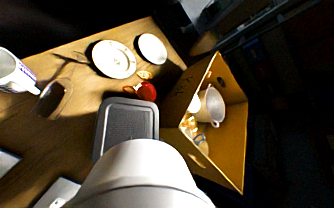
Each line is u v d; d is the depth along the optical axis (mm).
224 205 1133
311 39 1207
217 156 525
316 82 1511
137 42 551
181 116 300
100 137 196
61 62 351
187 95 377
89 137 349
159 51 620
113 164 59
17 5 963
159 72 592
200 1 3573
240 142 499
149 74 539
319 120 1544
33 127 285
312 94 1529
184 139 300
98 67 394
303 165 1333
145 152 68
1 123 257
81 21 1249
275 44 1655
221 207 1137
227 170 453
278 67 1813
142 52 528
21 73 244
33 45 965
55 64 341
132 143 78
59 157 300
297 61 1345
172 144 397
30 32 973
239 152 471
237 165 442
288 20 1177
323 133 1415
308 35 1199
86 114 358
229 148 514
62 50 360
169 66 651
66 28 1145
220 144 560
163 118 375
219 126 648
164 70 618
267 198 1214
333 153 1245
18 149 263
